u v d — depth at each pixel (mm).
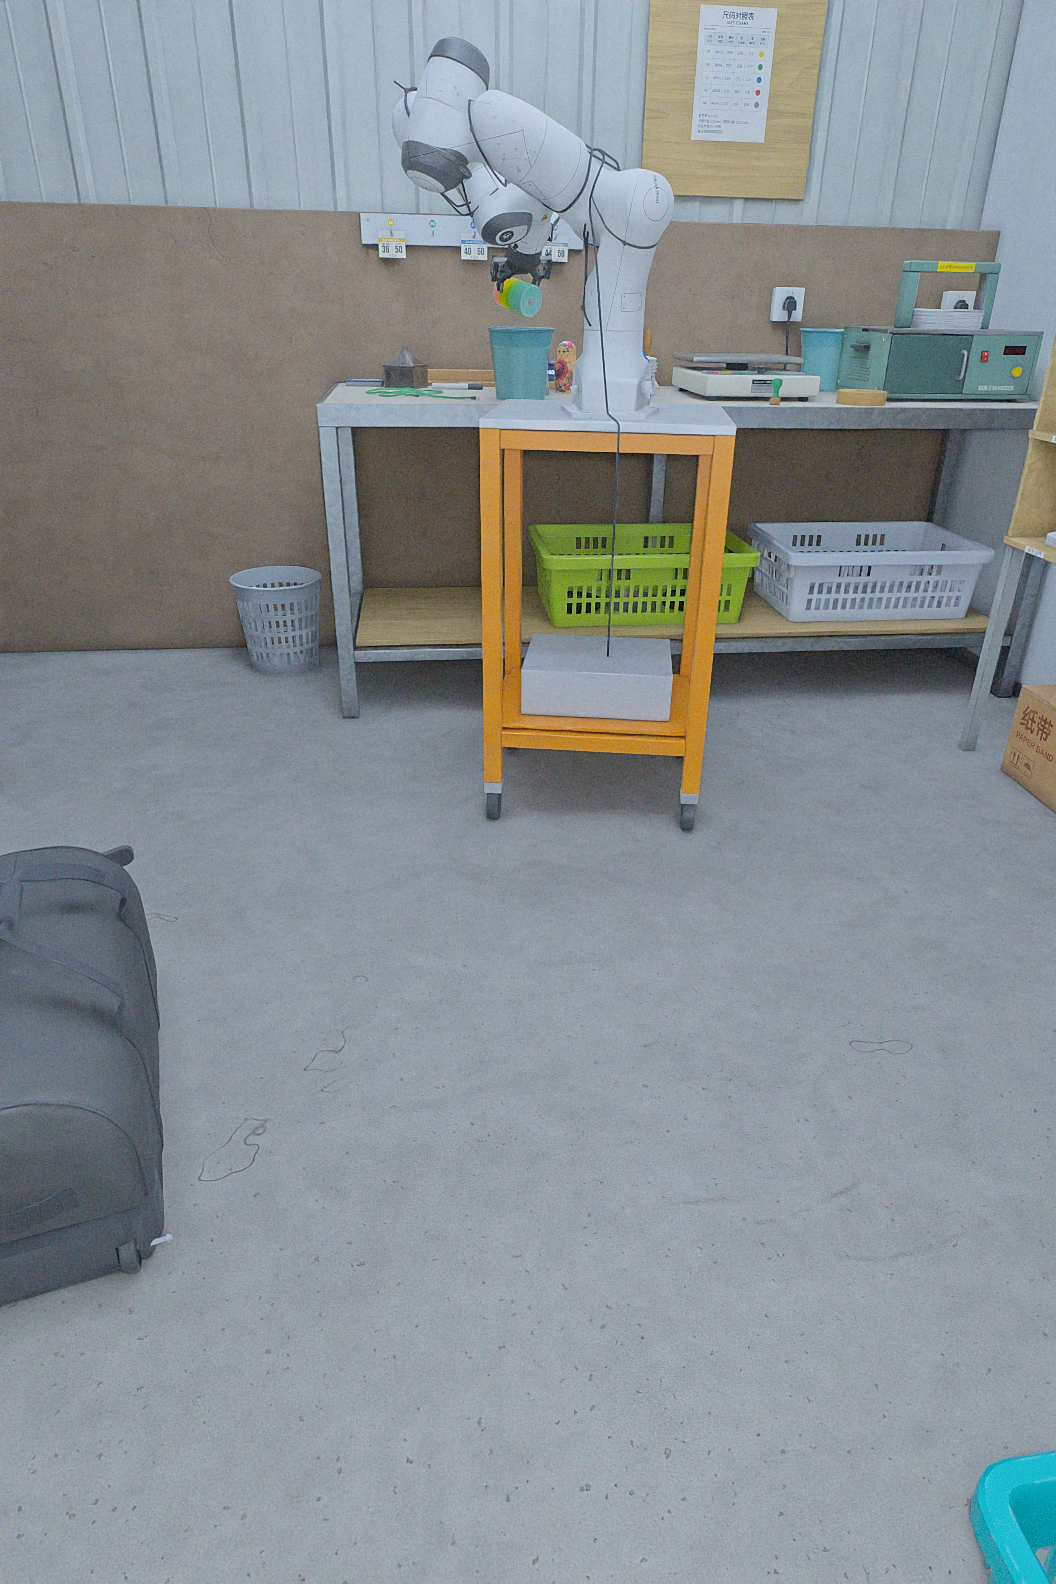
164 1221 1157
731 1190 1211
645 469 2937
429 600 2839
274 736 2432
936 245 2748
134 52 2439
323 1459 923
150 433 2721
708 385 2374
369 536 2927
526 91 2578
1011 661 2710
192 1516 878
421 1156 1251
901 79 2661
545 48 2538
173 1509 883
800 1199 1201
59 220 2467
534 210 1946
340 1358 1011
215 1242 1132
